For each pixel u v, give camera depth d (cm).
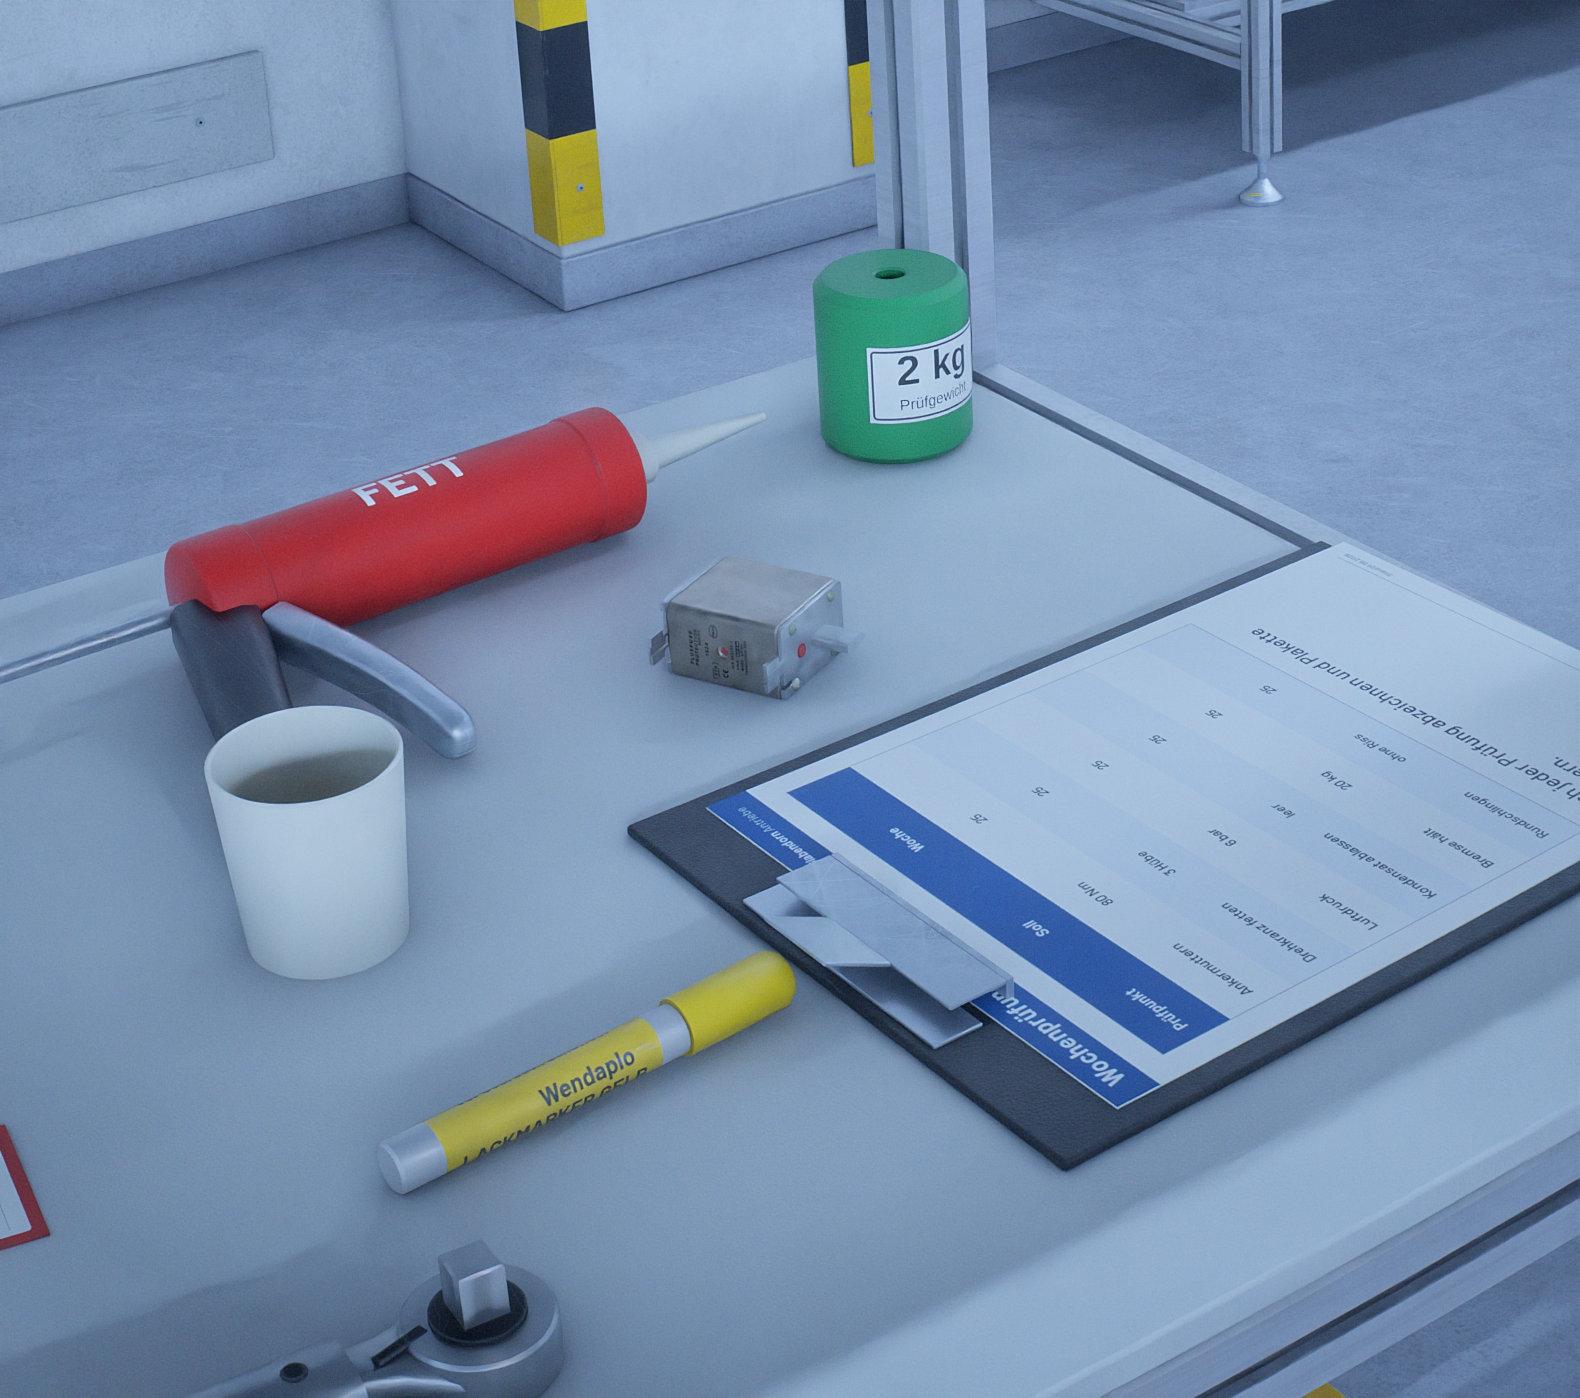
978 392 128.5
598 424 115.3
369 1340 70.5
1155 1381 71.4
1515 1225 78.9
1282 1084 80.4
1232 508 119.3
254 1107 82.3
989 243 132.7
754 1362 71.0
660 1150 79.5
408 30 388.9
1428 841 90.9
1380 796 93.6
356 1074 83.6
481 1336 69.9
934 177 130.1
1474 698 99.2
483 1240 71.2
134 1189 78.8
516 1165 79.2
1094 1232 74.9
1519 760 95.1
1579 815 91.5
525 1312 70.8
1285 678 101.5
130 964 89.6
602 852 94.5
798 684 103.7
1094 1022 83.1
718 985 83.9
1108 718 99.8
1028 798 95.1
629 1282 74.2
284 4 384.1
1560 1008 82.6
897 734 99.7
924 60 128.2
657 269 371.1
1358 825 92.1
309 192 392.7
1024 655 105.4
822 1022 84.8
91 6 369.5
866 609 109.7
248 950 90.1
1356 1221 74.5
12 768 101.7
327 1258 75.7
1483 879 88.5
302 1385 68.2
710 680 104.8
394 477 111.5
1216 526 114.4
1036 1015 83.6
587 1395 70.2
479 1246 71.0
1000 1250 74.5
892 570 112.6
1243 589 108.1
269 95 386.1
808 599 104.5
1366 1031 82.4
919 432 121.2
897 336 119.7
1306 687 100.8
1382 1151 77.1
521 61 359.7
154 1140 80.9
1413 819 92.2
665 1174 78.4
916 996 84.8
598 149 362.4
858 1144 79.2
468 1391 69.3
